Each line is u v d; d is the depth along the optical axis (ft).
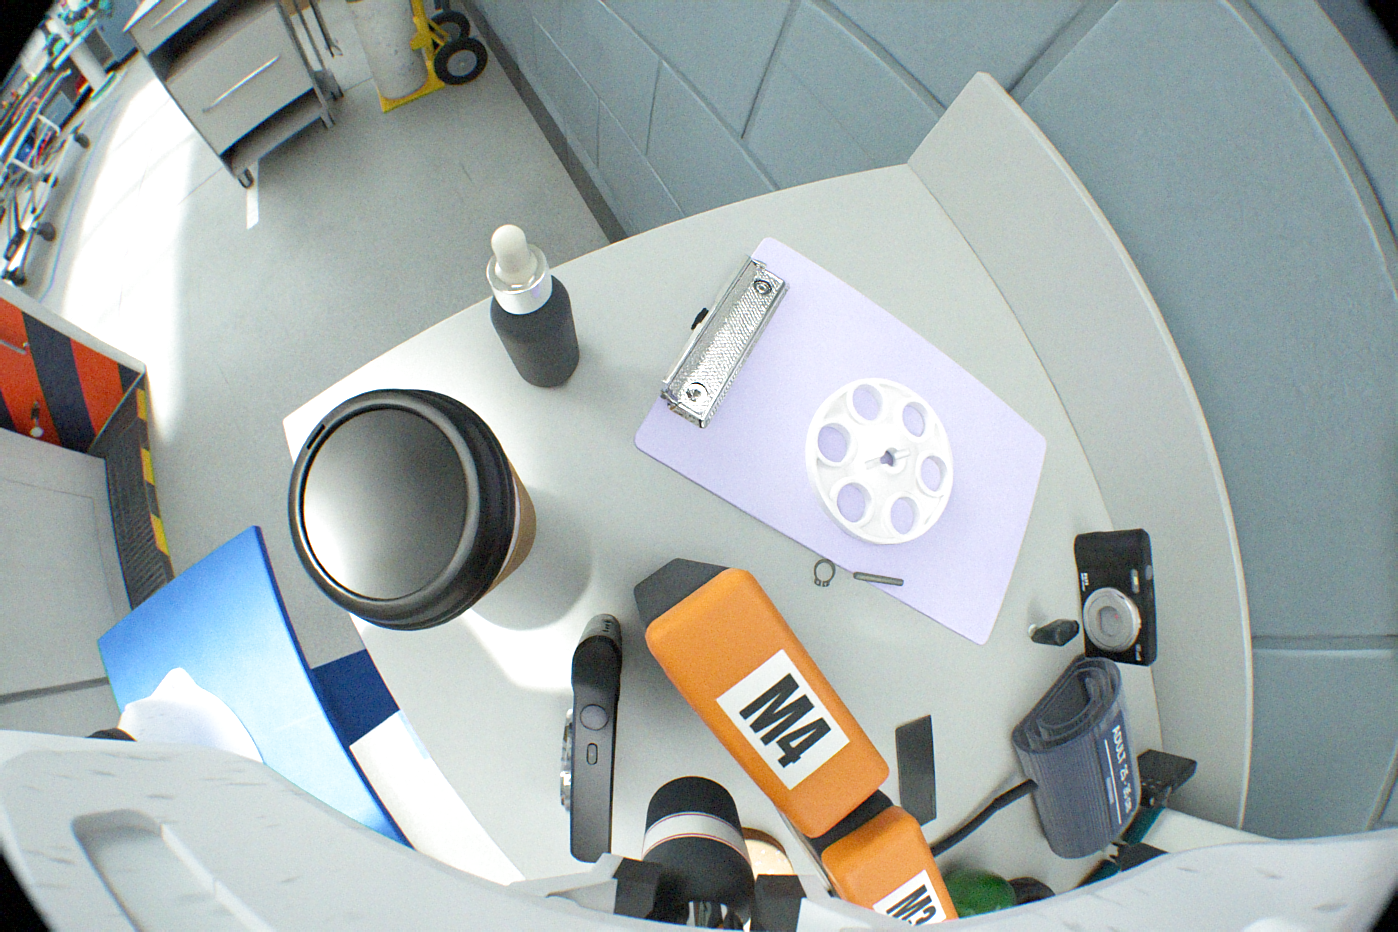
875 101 0.996
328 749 0.804
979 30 0.623
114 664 0.603
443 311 3.427
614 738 0.471
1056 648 0.814
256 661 0.795
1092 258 0.682
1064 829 0.634
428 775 2.782
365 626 0.581
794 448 0.754
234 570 0.820
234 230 3.041
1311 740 0.371
